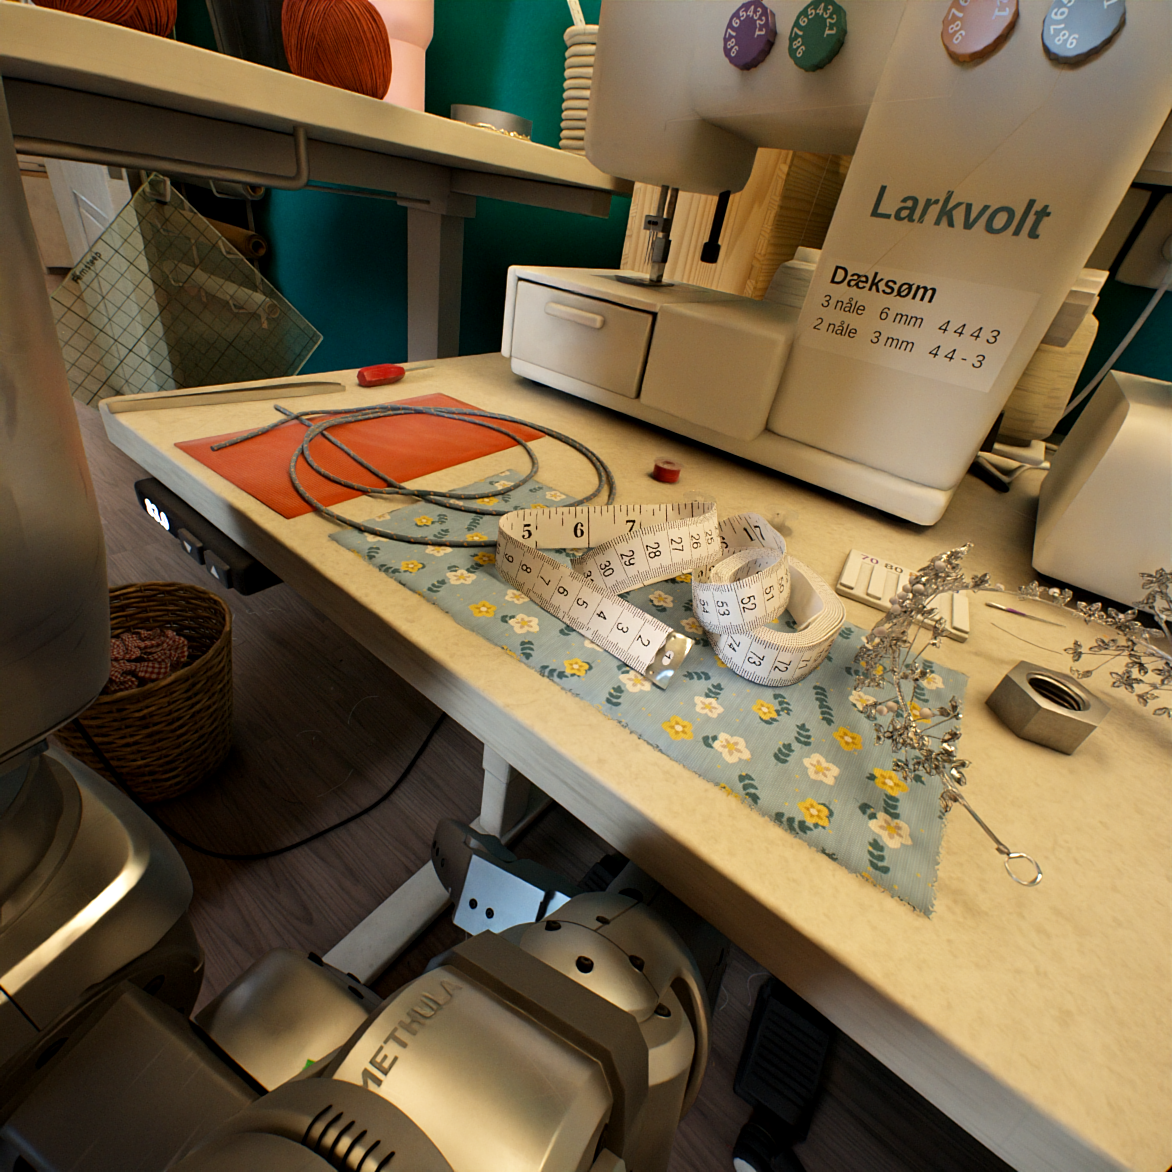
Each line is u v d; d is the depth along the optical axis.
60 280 4.040
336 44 0.451
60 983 0.175
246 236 1.502
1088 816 0.189
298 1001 0.218
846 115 0.336
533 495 0.327
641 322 0.413
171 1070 0.186
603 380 0.450
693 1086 0.152
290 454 0.328
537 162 0.583
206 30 1.411
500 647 0.216
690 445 0.446
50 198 3.954
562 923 0.150
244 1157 0.069
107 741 0.869
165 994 0.222
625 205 0.922
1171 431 0.271
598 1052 0.104
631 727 0.190
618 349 0.432
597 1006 0.115
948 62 0.283
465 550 0.268
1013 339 0.303
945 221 0.304
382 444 0.358
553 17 0.889
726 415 0.399
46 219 3.982
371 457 0.340
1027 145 0.276
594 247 0.980
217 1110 0.183
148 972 0.209
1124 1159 0.114
